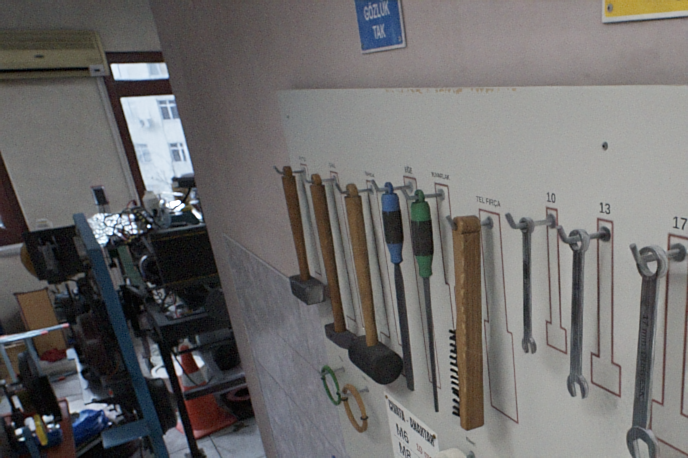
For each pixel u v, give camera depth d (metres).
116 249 3.792
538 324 0.716
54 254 2.458
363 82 0.980
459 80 0.766
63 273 2.208
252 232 1.850
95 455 3.400
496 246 0.742
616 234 0.574
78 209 4.929
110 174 4.996
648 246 0.495
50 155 4.730
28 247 2.401
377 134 0.916
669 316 0.549
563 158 0.603
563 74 0.618
